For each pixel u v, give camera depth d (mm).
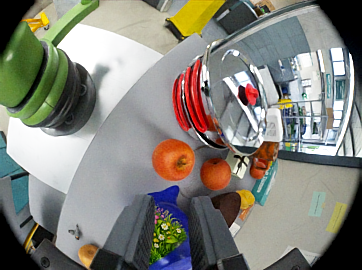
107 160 145
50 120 96
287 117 1654
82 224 112
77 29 155
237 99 131
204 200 56
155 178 181
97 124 226
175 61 193
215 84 103
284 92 2749
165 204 147
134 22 758
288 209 286
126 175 159
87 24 527
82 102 172
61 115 119
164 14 899
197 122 147
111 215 142
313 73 1415
